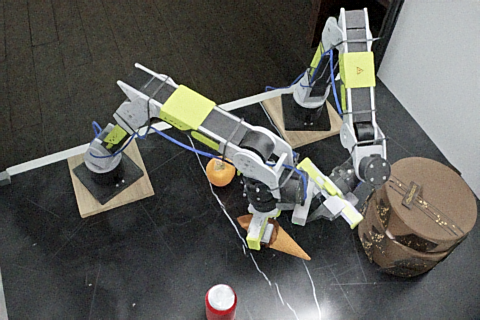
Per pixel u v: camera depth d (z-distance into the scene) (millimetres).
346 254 1063
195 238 1065
